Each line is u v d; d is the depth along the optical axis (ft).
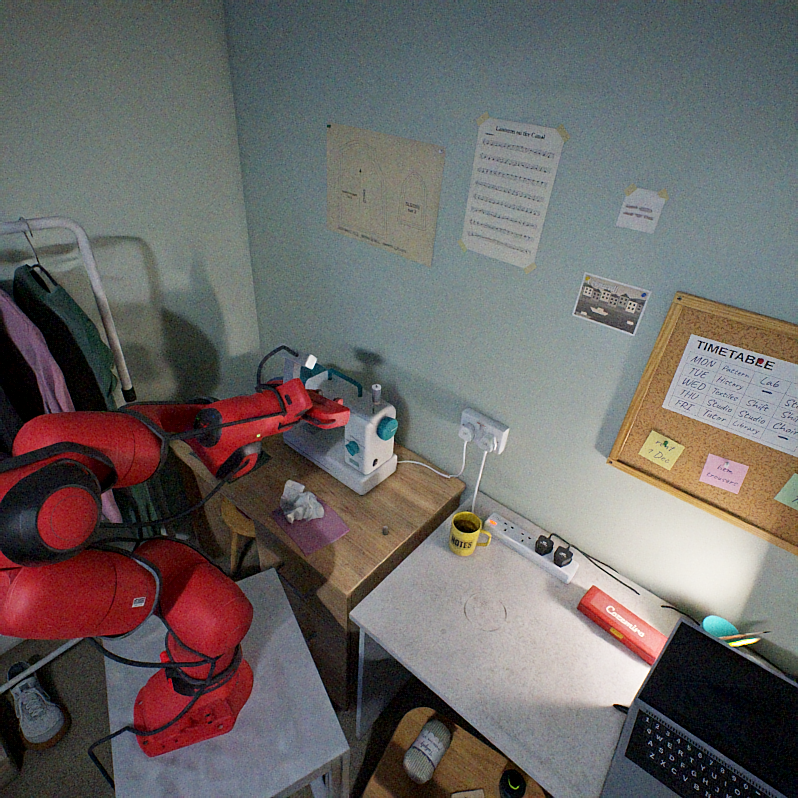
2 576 1.807
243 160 5.470
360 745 5.220
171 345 5.793
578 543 4.628
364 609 3.904
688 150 2.882
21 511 1.644
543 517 4.777
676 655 3.269
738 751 3.121
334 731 3.152
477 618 3.921
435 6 3.468
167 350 5.779
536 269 3.785
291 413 3.041
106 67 4.227
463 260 4.172
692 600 4.093
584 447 4.159
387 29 3.766
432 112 3.807
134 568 2.218
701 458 3.536
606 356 3.711
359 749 5.189
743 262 2.932
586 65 3.034
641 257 3.277
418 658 3.615
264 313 6.449
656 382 3.521
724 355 3.170
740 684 3.091
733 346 3.117
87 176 4.446
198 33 4.668
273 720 3.175
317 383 4.876
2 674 5.505
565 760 3.147
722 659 3.133
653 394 3.570
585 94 3.101
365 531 4.560
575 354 3.866
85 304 4.875
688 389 3.398
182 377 6.090
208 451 2.831
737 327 3.062
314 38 4.221
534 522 4.880
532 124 3.375
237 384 6.826
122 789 2.818
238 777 2.910
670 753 3.172
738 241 2.906
